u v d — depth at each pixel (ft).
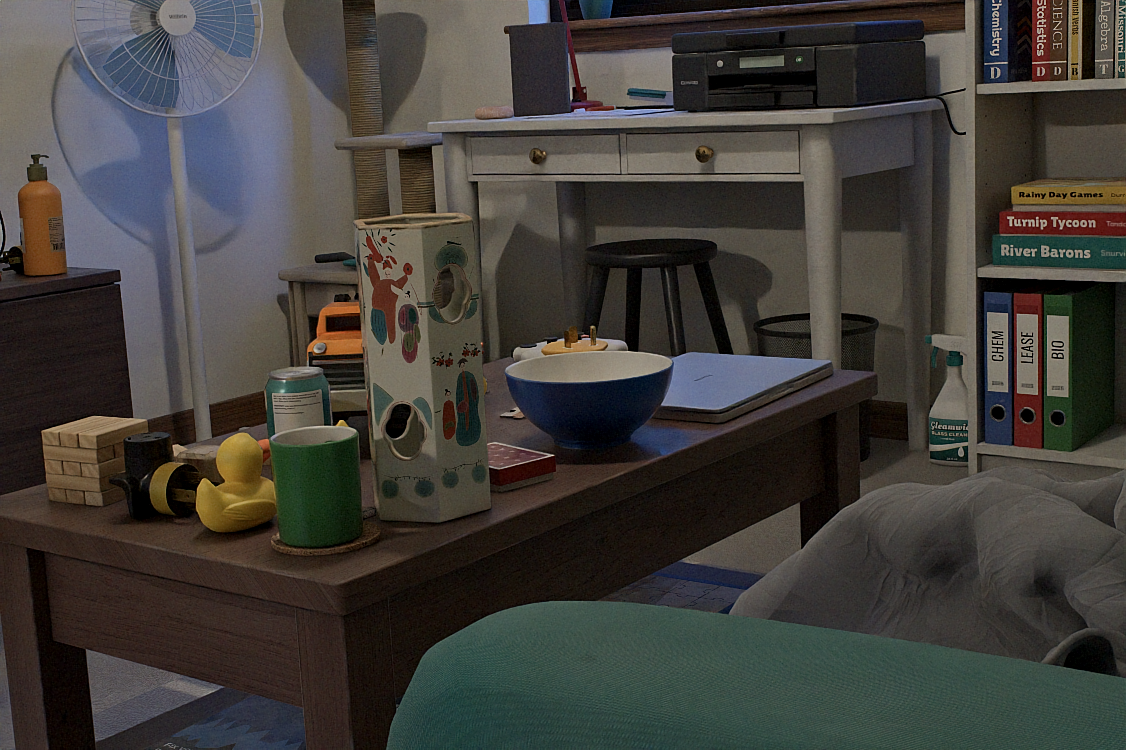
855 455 7.121
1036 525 3.303
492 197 13.903
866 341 11.179
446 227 5.011
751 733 2.169
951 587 3.781
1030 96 10.804
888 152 10.901
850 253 11.961
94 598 5.490
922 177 11.215
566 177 11.448
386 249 4.996
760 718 2.187
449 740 2.496
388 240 4.988
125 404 10.768
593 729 2.315
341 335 6.236
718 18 12.130
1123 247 9.781
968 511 3.494
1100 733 2.039
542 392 5.820
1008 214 10.177
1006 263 10.246
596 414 5.813
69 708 5.753
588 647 2.464
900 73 10.814
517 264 13.865
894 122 10.940
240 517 5.066
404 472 5.117
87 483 5.545
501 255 13.954
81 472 5.555
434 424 5.056
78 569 5.516
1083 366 10.263
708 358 7.308
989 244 10.447
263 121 13.478
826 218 10.225
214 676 5.175
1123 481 4.020
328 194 14.114
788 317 11.808
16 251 10.815
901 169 11.284
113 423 5.663
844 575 3.895
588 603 2.698
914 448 11.626
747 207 12.416
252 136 13.395
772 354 11.761
